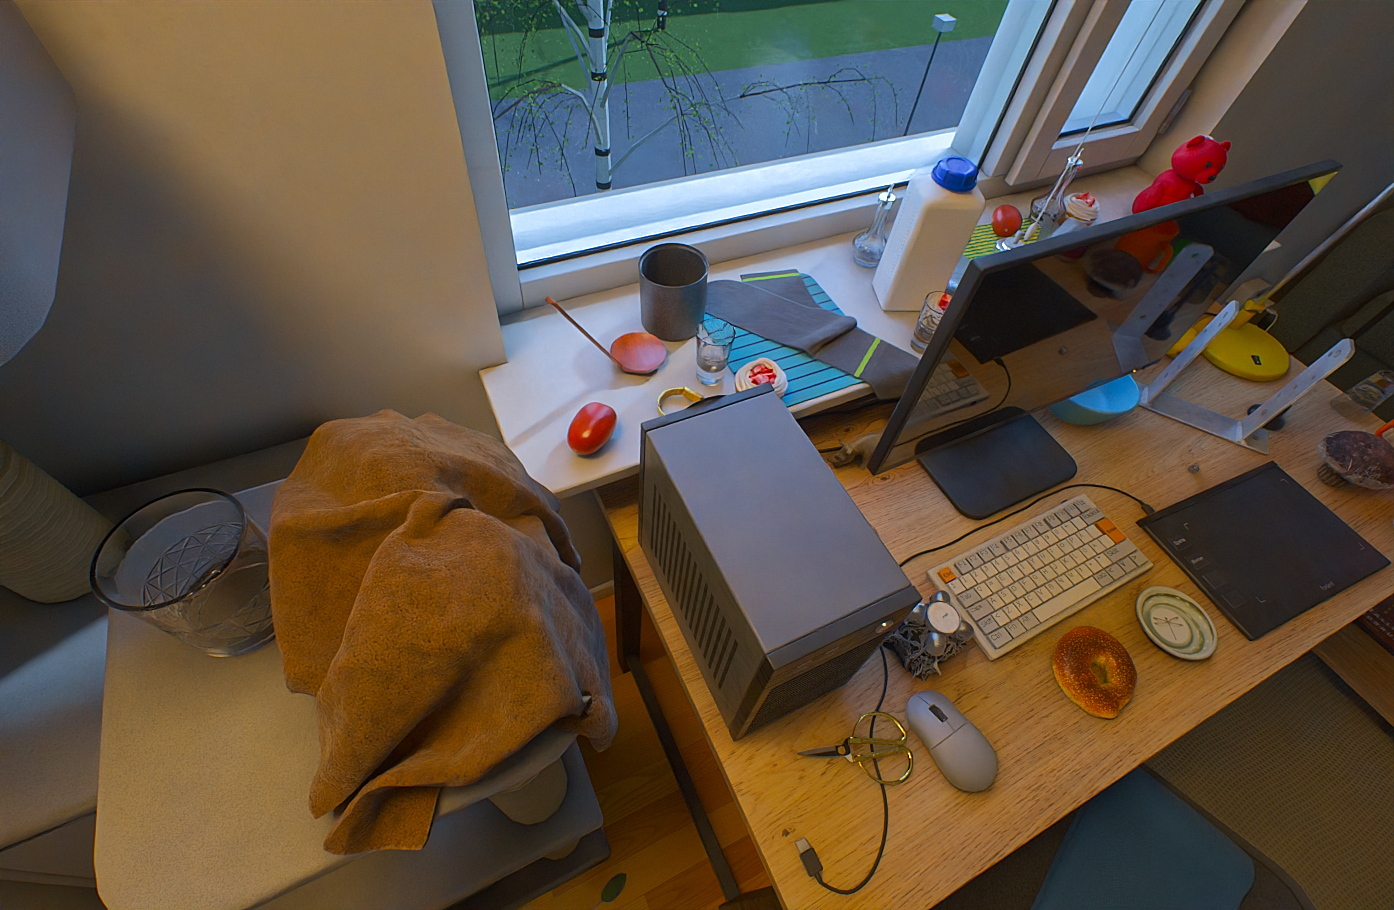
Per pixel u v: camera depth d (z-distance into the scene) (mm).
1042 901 849
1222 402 1097
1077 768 717
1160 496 962
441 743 401
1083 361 825
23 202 323
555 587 439
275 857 378
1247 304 1155
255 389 726
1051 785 704
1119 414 973
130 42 469
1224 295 1936
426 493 415
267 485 529
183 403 700
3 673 589
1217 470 1002
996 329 645
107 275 575
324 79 535
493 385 835
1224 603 849
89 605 632
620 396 840
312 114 550
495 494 494
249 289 638
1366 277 1846
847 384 881
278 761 408
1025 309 640
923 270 923
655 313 873
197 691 429
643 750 1361
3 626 614
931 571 839
